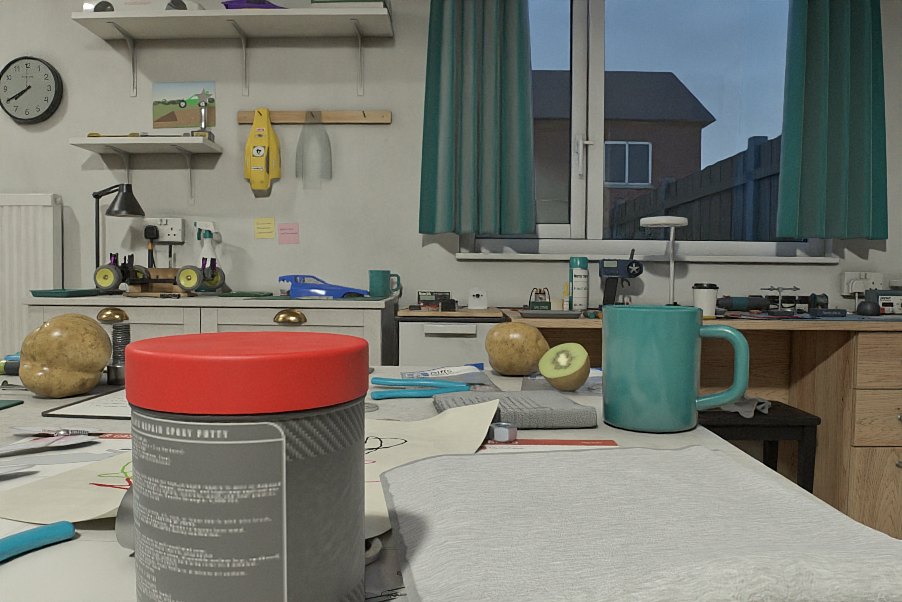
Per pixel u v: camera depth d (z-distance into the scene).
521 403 0.576
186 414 0.181
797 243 2.512
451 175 2.290
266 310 2.058
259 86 2.465
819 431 2.101
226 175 2.479
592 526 0.278
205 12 2.241
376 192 2.475
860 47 2.297
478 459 0.380
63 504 0.332
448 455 0.387
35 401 0.609
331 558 0.198
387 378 0.708
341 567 0.202
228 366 0.179
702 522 0.281
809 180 2.363
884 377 1.902
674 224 2.085
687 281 2.472
